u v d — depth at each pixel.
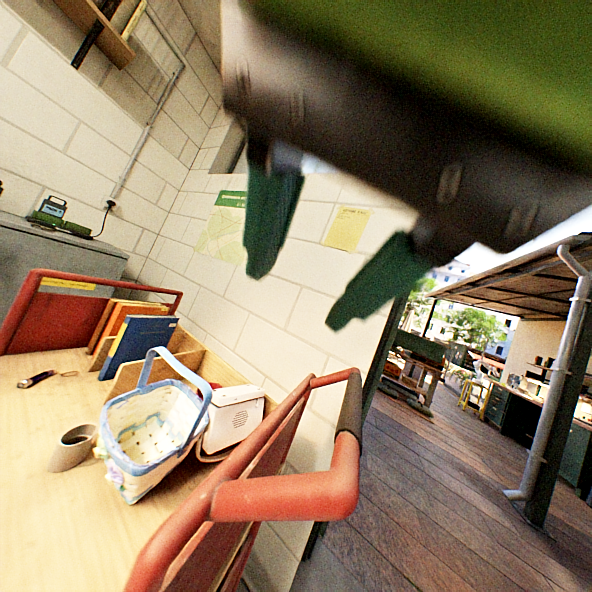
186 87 1.215
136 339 0.510
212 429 0.362
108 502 0.269
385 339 0.728
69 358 0.497
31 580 0.191
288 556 0.523
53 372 0.437
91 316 0.551
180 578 0.144
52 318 0.481
